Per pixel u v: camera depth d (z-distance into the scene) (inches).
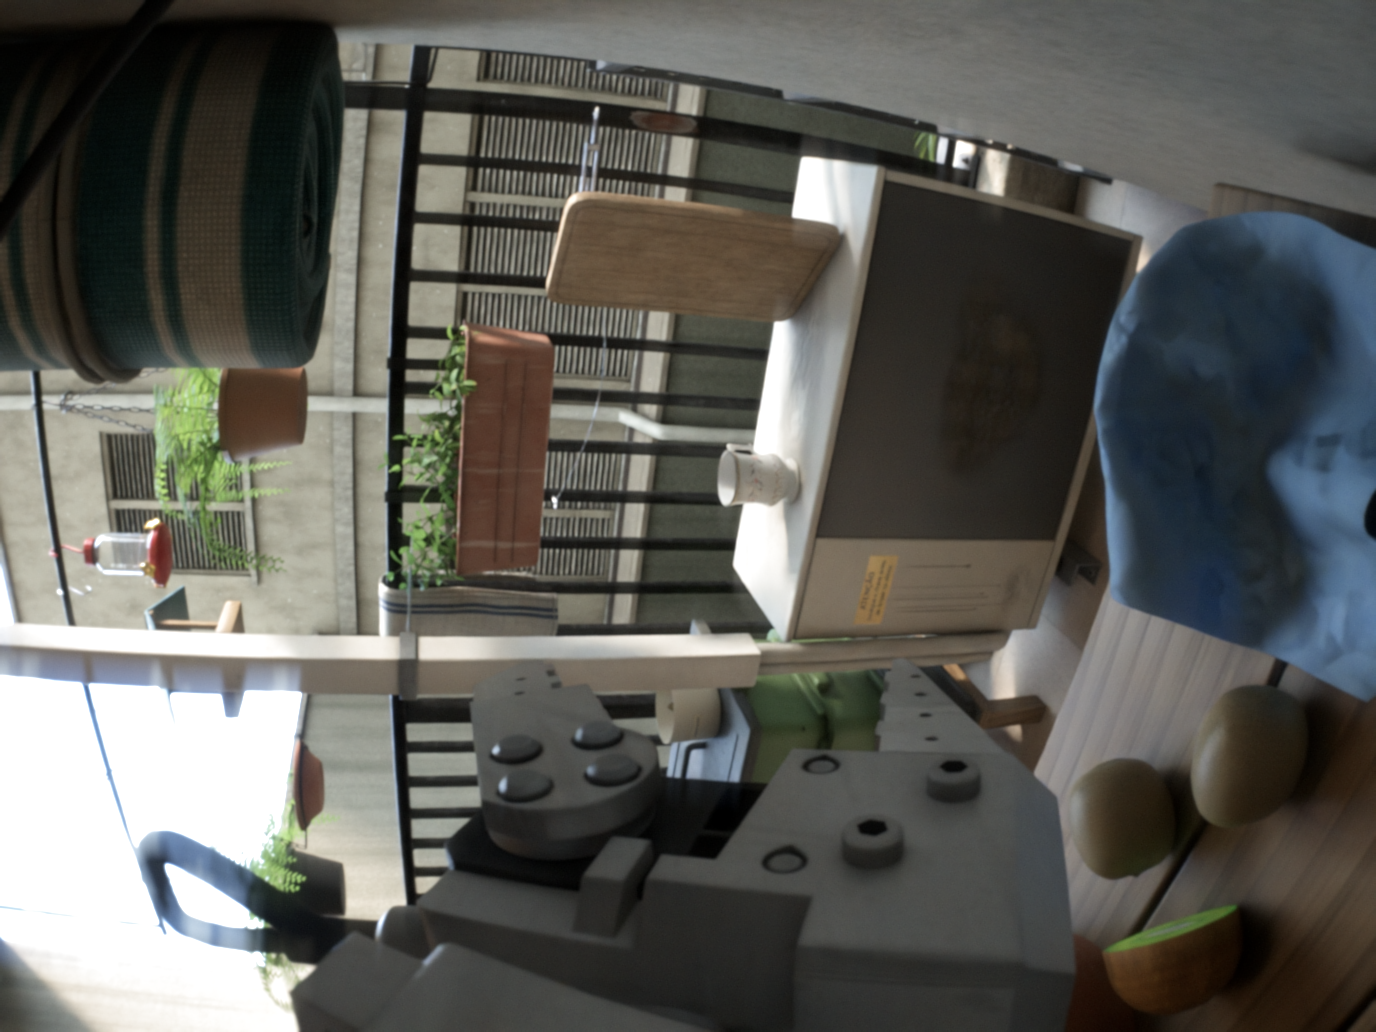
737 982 2.78
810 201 48.92
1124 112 13.00
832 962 2.55
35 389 46.12
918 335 46.08
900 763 3.78
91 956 74.86
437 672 45.22
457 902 3.30
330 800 171.21
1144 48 8.18
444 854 163.73
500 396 51.55
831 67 16.55
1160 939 9.94
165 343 15.86
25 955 71.36
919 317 45.63
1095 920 13.50
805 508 49.53
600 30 15.71
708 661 49.38
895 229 43.30
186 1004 73.86
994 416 49.53
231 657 41.75
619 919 3.08
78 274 13.81
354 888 150.50
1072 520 59.08
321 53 14.74
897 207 42.67
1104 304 48.50
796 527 50.68
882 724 4.92
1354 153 9.14
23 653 38.13
